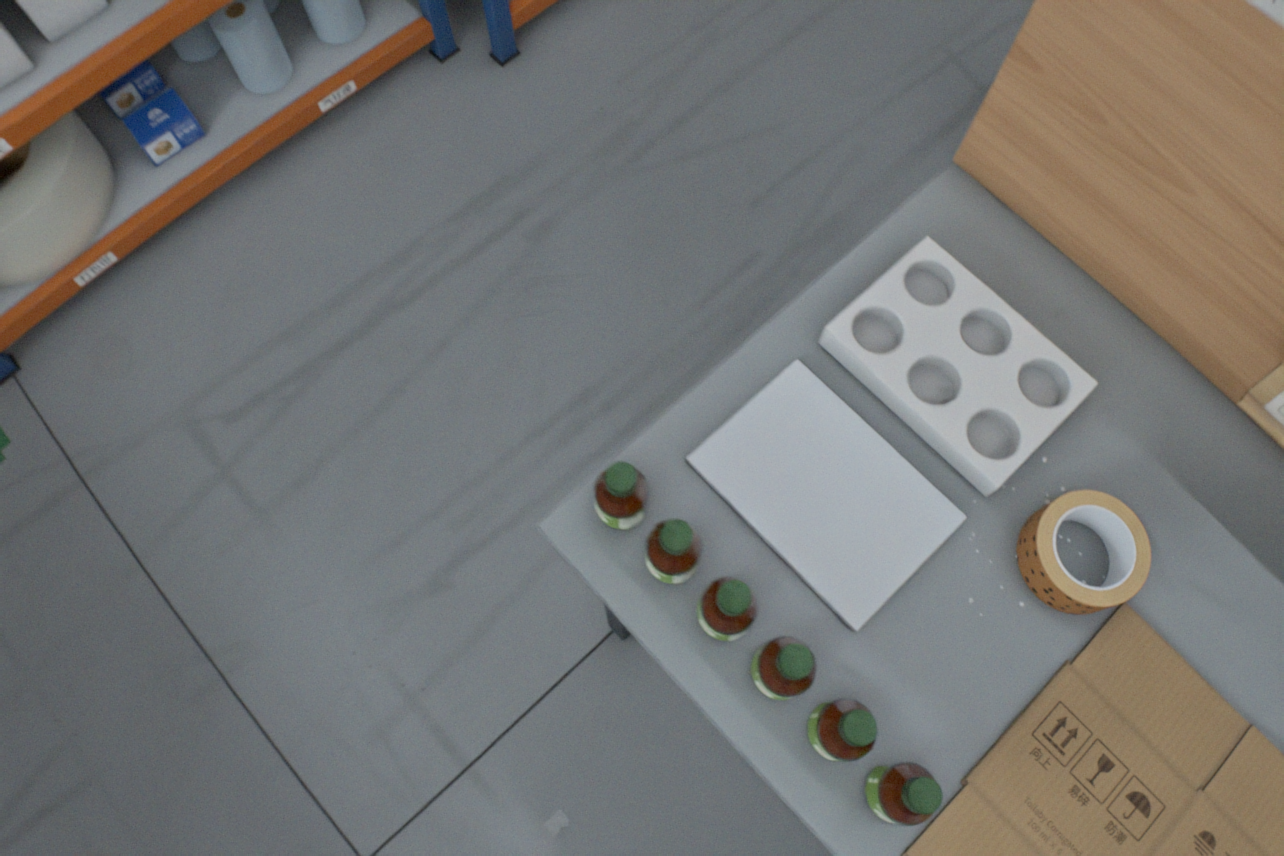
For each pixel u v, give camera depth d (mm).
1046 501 932
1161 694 861
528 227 1946
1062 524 924
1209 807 825
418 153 2003
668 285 1906
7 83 1448
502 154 2007
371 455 1765
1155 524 926
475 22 2132
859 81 2097
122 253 1814
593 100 2062
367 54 1947
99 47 1481
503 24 1993
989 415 946
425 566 1695
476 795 1563
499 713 1609
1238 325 900
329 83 1919
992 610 893
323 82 1920
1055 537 868
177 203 1829
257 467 1752
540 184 1983
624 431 1793
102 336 1839
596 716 1611
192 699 1603
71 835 1515
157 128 1788
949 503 919
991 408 929
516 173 1991
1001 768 836
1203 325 938
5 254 1649
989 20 2172
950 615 891
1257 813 823
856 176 2008
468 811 1553
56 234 1693
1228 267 863
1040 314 1005
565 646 1651
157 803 1540
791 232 1956
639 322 1875
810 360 980
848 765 842
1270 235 800
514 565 1699
